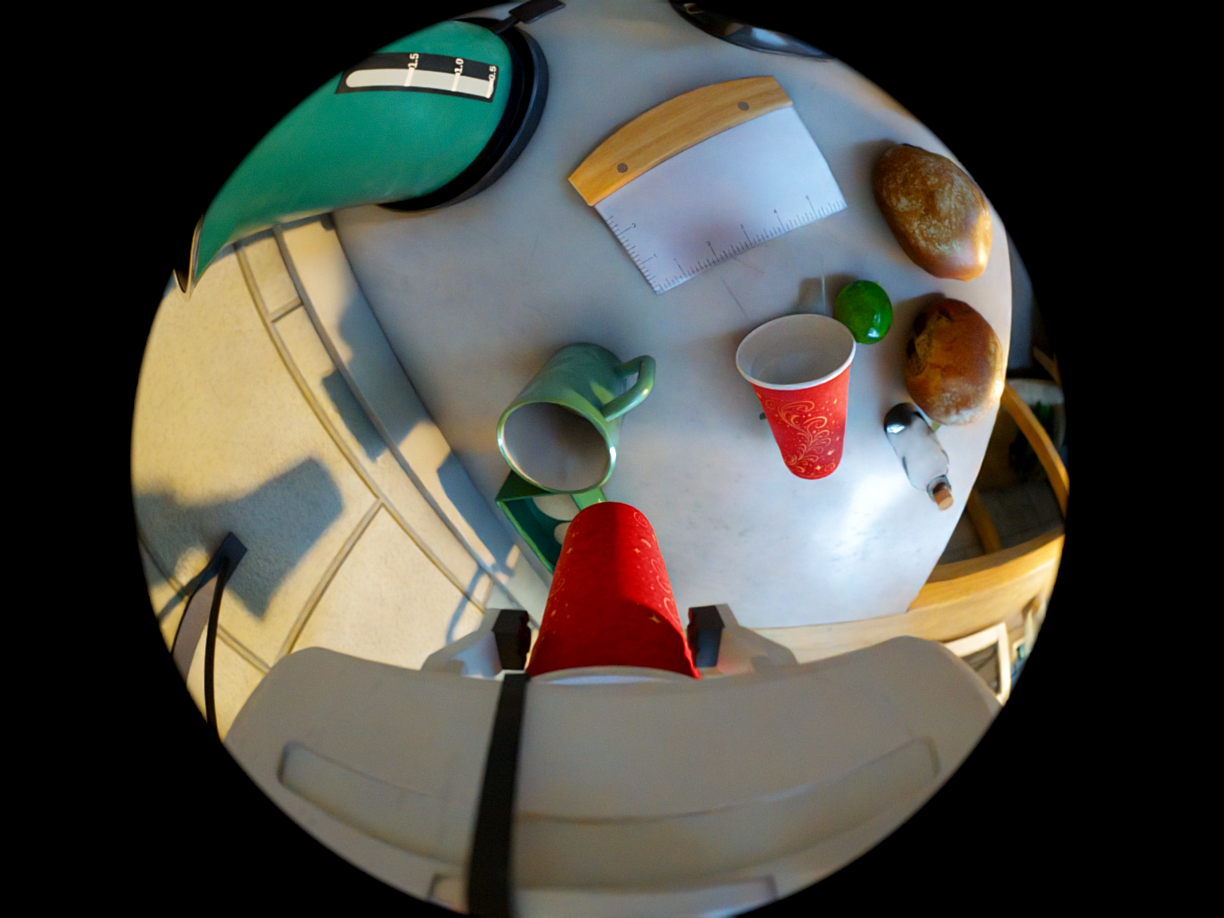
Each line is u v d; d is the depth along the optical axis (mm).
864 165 140
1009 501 913
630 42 120
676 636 128
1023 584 330
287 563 219
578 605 135
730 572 441
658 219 205
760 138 151
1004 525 867
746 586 455
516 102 150
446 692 74
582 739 63
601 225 220
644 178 187
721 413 298
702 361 271
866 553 367
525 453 271
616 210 205
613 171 181
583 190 193
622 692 77
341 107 62
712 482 350
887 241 170
